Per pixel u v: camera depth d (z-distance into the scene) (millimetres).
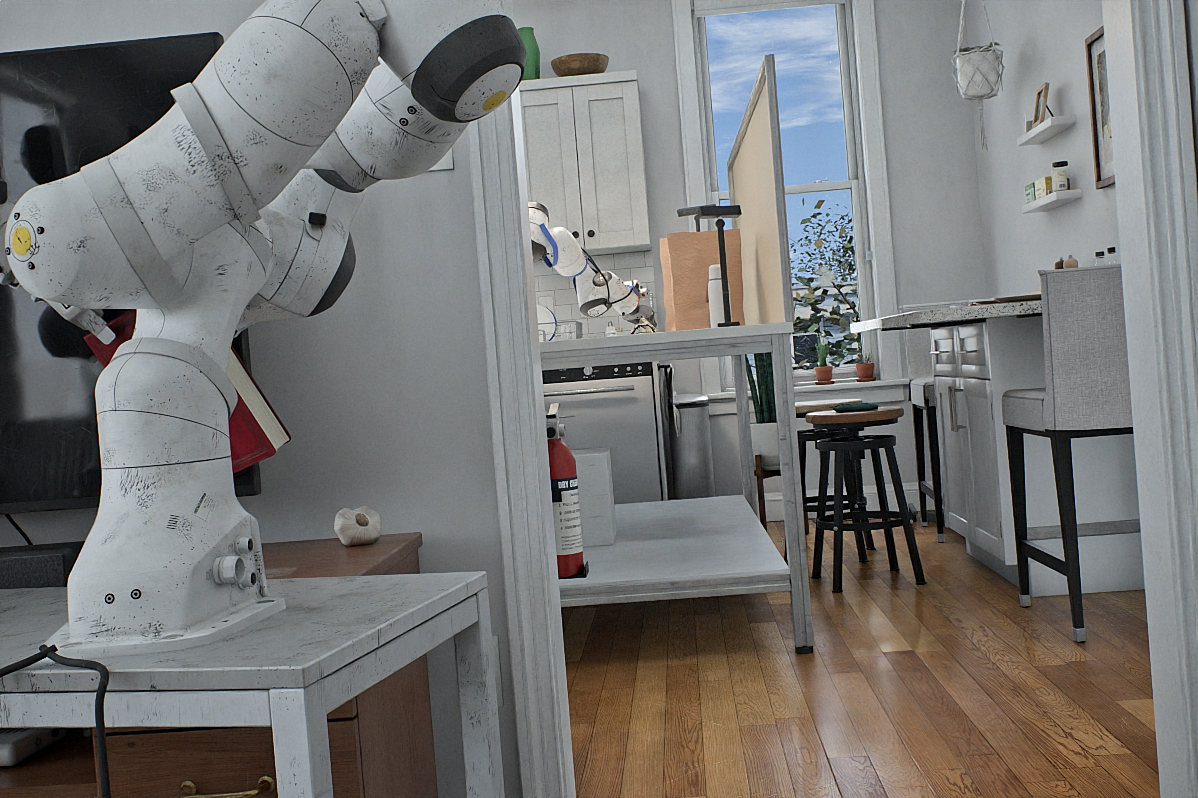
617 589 3461
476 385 2000
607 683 3295
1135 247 1986
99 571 1012
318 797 900
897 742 2621
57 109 1763
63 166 1764
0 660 1001
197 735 1511
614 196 5873
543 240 4106
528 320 1992
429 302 2002
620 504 5326
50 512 2045
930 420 5117
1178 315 1922
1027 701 2837
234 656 945
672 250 4340
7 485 1777
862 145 6183
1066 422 3328
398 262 2004
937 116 6097
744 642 3638
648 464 5587
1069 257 4570
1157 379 1938
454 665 2011
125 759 1517
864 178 6192
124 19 2022
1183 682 1943
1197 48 1889
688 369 6190
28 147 1766
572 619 4167
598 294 4336
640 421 5586
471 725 1237
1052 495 3936
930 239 6110
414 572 1884
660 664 3455
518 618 1985
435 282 2001
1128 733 2561
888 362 6117
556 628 2032
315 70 984
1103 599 3827
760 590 3444
